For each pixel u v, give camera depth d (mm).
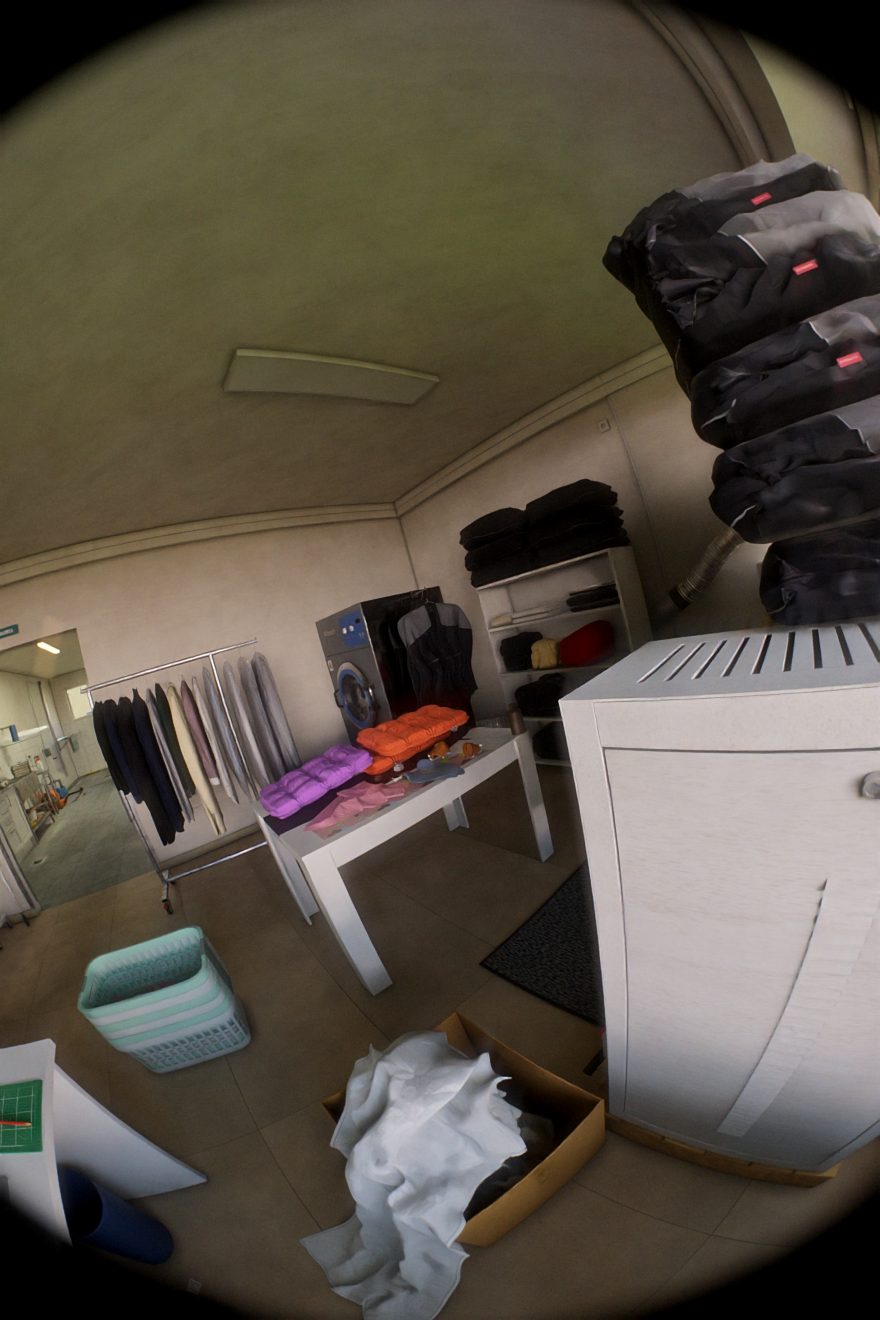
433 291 1334
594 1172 394
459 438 3102
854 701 196
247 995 1312
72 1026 887
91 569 2550
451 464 3636
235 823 3127
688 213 248
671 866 348
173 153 333
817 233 139
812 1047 194
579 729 404
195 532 3090
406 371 1933
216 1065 888
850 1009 170
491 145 577
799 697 231
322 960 1540
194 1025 898
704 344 322
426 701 3011
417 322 1540
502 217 928
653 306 347
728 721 281
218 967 1144
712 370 327
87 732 8407
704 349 331
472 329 1674
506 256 1157
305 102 319
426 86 327
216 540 3262
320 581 3885
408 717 2255
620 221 921
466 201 835
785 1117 184
